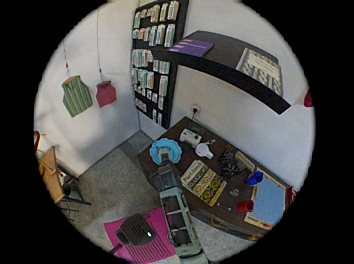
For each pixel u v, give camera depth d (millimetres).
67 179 888
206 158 715
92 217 736
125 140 1894
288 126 433
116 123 1493
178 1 379
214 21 411
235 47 375
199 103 923
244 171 647
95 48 619
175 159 648
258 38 312
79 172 1120
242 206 396
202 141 832
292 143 434
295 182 432
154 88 1157
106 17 439
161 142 733
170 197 275
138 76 1158
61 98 572
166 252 384
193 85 859
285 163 526
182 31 580
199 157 716
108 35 627
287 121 430
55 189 336
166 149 472
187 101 1000
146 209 1089
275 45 255
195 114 1023
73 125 837
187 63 354
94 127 1152
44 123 445
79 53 506
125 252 306
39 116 362
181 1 371
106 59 814
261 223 297
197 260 94
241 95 630
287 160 503
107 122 1325
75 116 823
